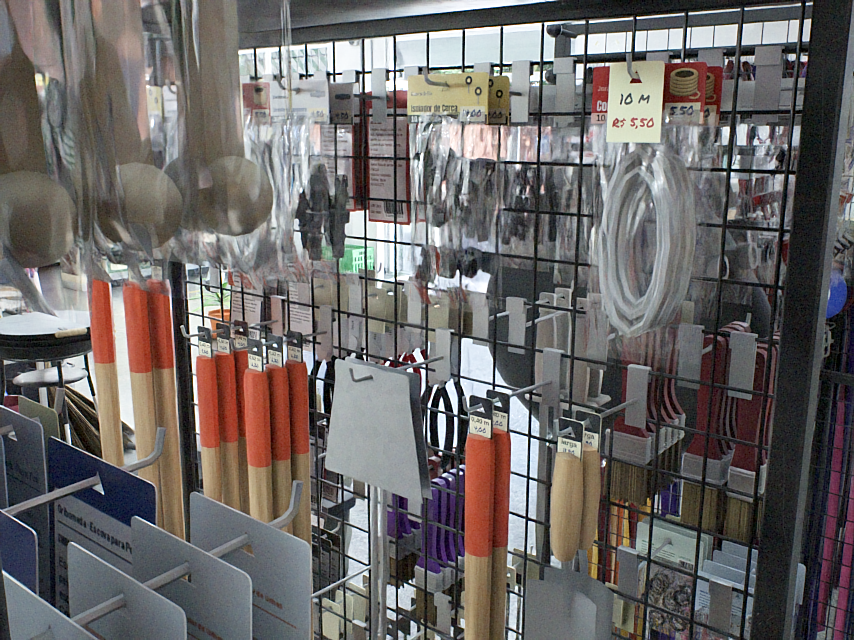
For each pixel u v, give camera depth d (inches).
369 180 44.41
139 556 13.32
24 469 18.03
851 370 68.32
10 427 18.08
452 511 44.79
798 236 28.16
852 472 69.92
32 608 11.21
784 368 29.19
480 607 33.57
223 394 44.48
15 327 132.44
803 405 28.99
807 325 28.46
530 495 152.93
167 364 46.20
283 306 46.77
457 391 39.38
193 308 309.67
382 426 36.00
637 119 25.70
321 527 58.73
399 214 43.37
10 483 18.58
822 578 72.38
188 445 54.88
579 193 33.54
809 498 72.11
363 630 46.78
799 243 28.18
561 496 29.73
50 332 130.37
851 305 63.83
